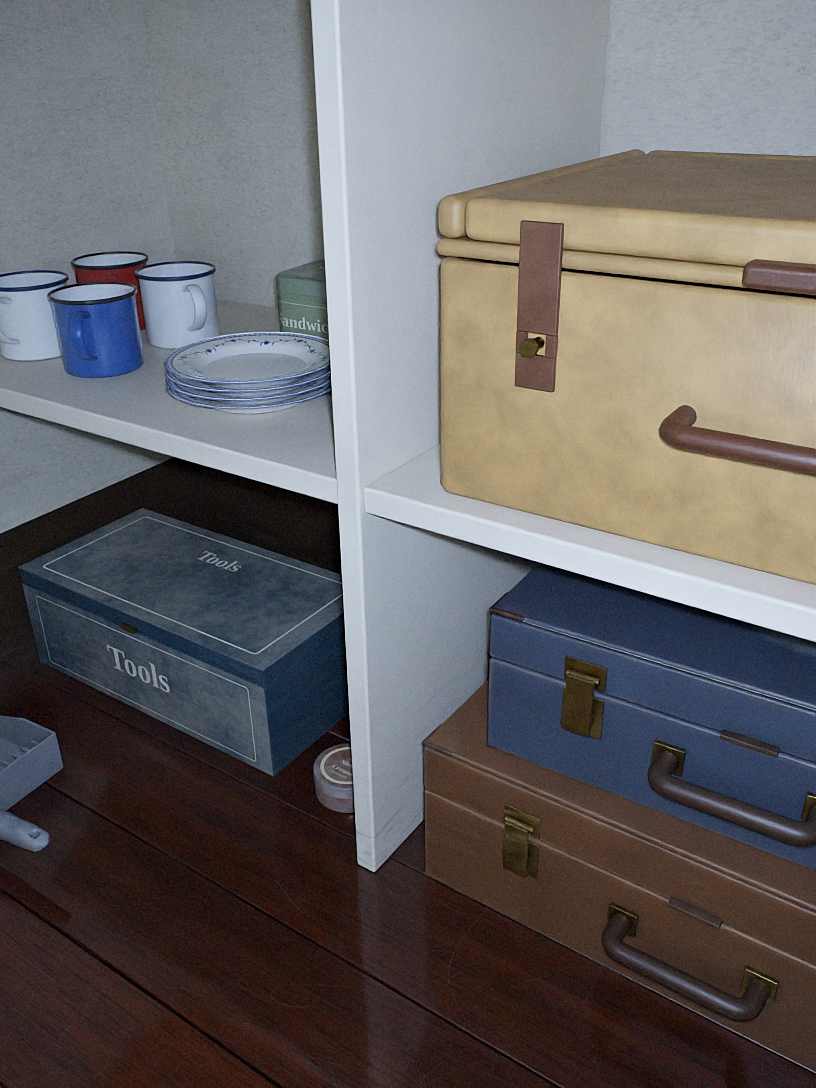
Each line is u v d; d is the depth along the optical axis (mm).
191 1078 736
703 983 717
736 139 849
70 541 1283
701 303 552
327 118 613
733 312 544
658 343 576
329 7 581
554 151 845
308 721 1065
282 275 1020
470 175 744
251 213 1198
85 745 1090
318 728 1086
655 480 613
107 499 1317
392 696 853
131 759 1067
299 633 1030
